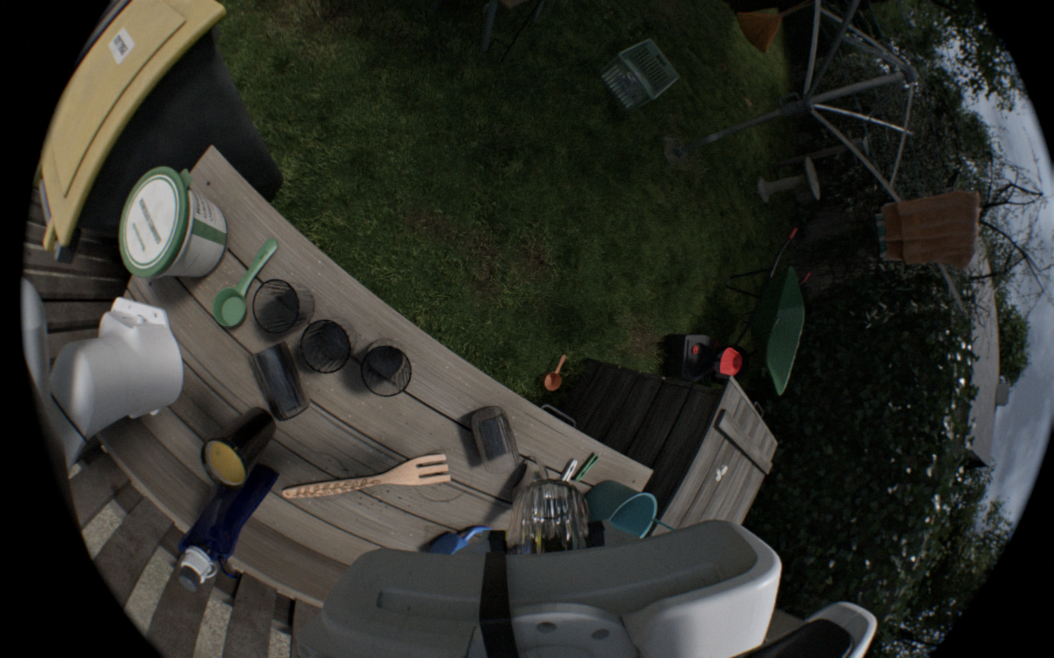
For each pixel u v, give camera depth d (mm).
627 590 86
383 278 1132
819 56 4437
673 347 1820
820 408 1928
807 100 1050
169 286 241
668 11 2187
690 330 2034
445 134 1243
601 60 1662
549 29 1504
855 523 1048
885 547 706
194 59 189
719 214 2206
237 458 209
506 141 1386
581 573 100
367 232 1076
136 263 136
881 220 1101
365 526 386
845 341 1980
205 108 305
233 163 527
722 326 2209
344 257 1036
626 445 1033
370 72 1029
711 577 80
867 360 1705
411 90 1130
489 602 71
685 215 1958
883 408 1374
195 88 240
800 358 2375
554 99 1521
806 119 3863
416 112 1174
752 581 60
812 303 2512
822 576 942
